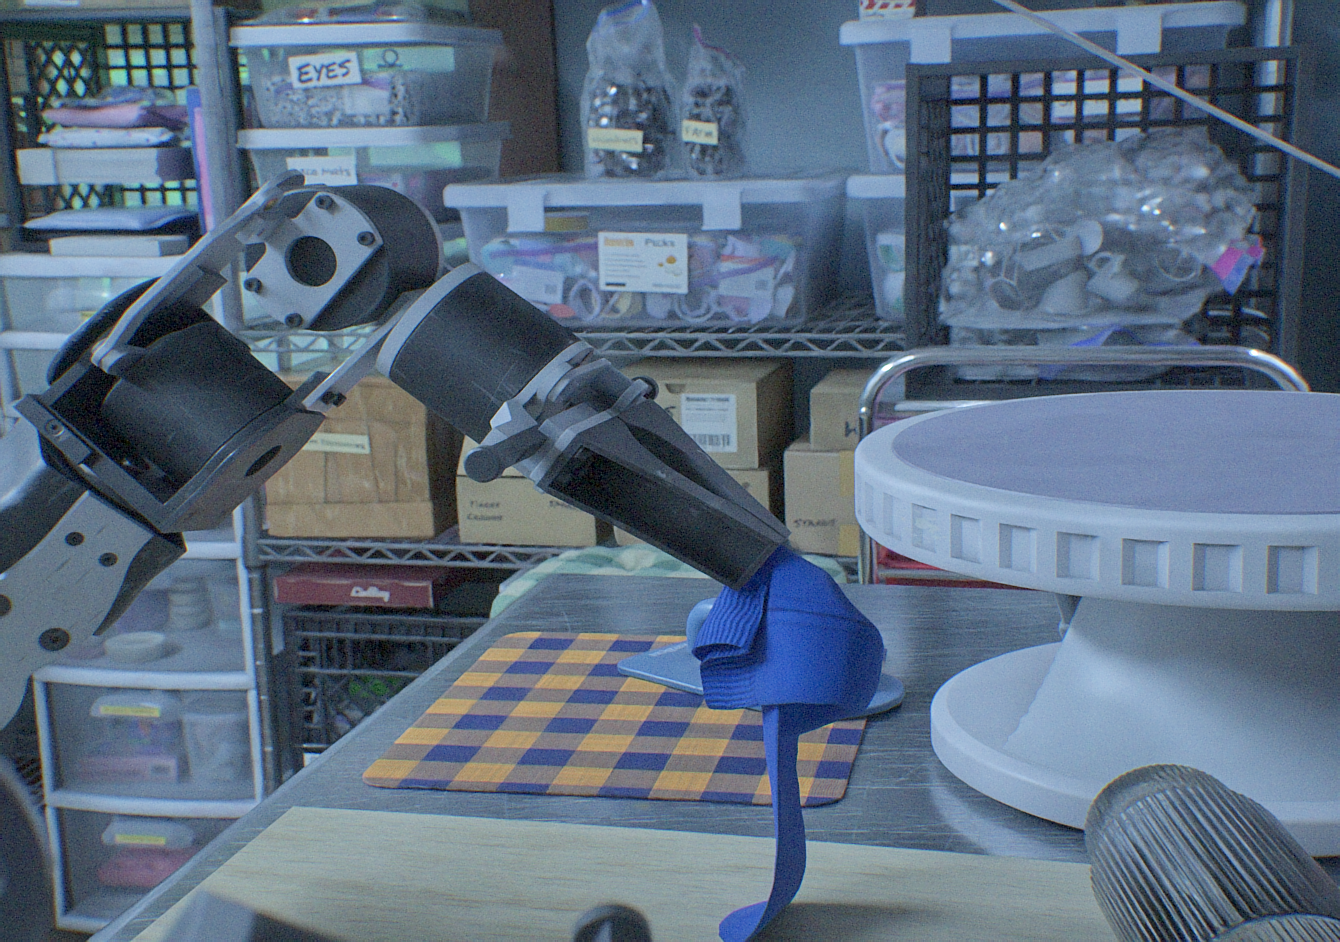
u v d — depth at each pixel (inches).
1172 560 28.40
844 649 26.47
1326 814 30.30
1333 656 32.53
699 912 29.08
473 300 26.90
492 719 38.23
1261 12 94.96
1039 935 28.08
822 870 30.48
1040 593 46.61
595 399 27.80
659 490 26.81
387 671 97.72
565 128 106.88
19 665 27.46
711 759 35.57
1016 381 72.14
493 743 36.83
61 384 27.41
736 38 103.37
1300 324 99.55
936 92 73.24
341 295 27.23
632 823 32.79
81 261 96.76
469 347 26.67
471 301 26.88
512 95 106.49
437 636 96.38
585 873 30.63
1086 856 30.99
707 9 103.42
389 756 36.32
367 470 94.09
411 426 92.97
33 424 27.32
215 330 27.94
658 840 31.85
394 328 26.86
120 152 98.80
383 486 94.10
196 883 31.03
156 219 99.80
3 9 115.72
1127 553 28.70
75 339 27.14
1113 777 31.60
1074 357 67.18
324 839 32.42
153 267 95.98
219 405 27.15
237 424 27.10
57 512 26.92
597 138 88.30
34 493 26.72
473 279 27.16
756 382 88.47
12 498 26.76
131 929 29.47
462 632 95.97
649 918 28.93
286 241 27.12
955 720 34.68
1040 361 67.55
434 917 29.23
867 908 29.07
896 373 68.94
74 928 106.55
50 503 26.83
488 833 32.39
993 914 28.79
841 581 78.16
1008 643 42.57
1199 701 32.23
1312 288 99.01
